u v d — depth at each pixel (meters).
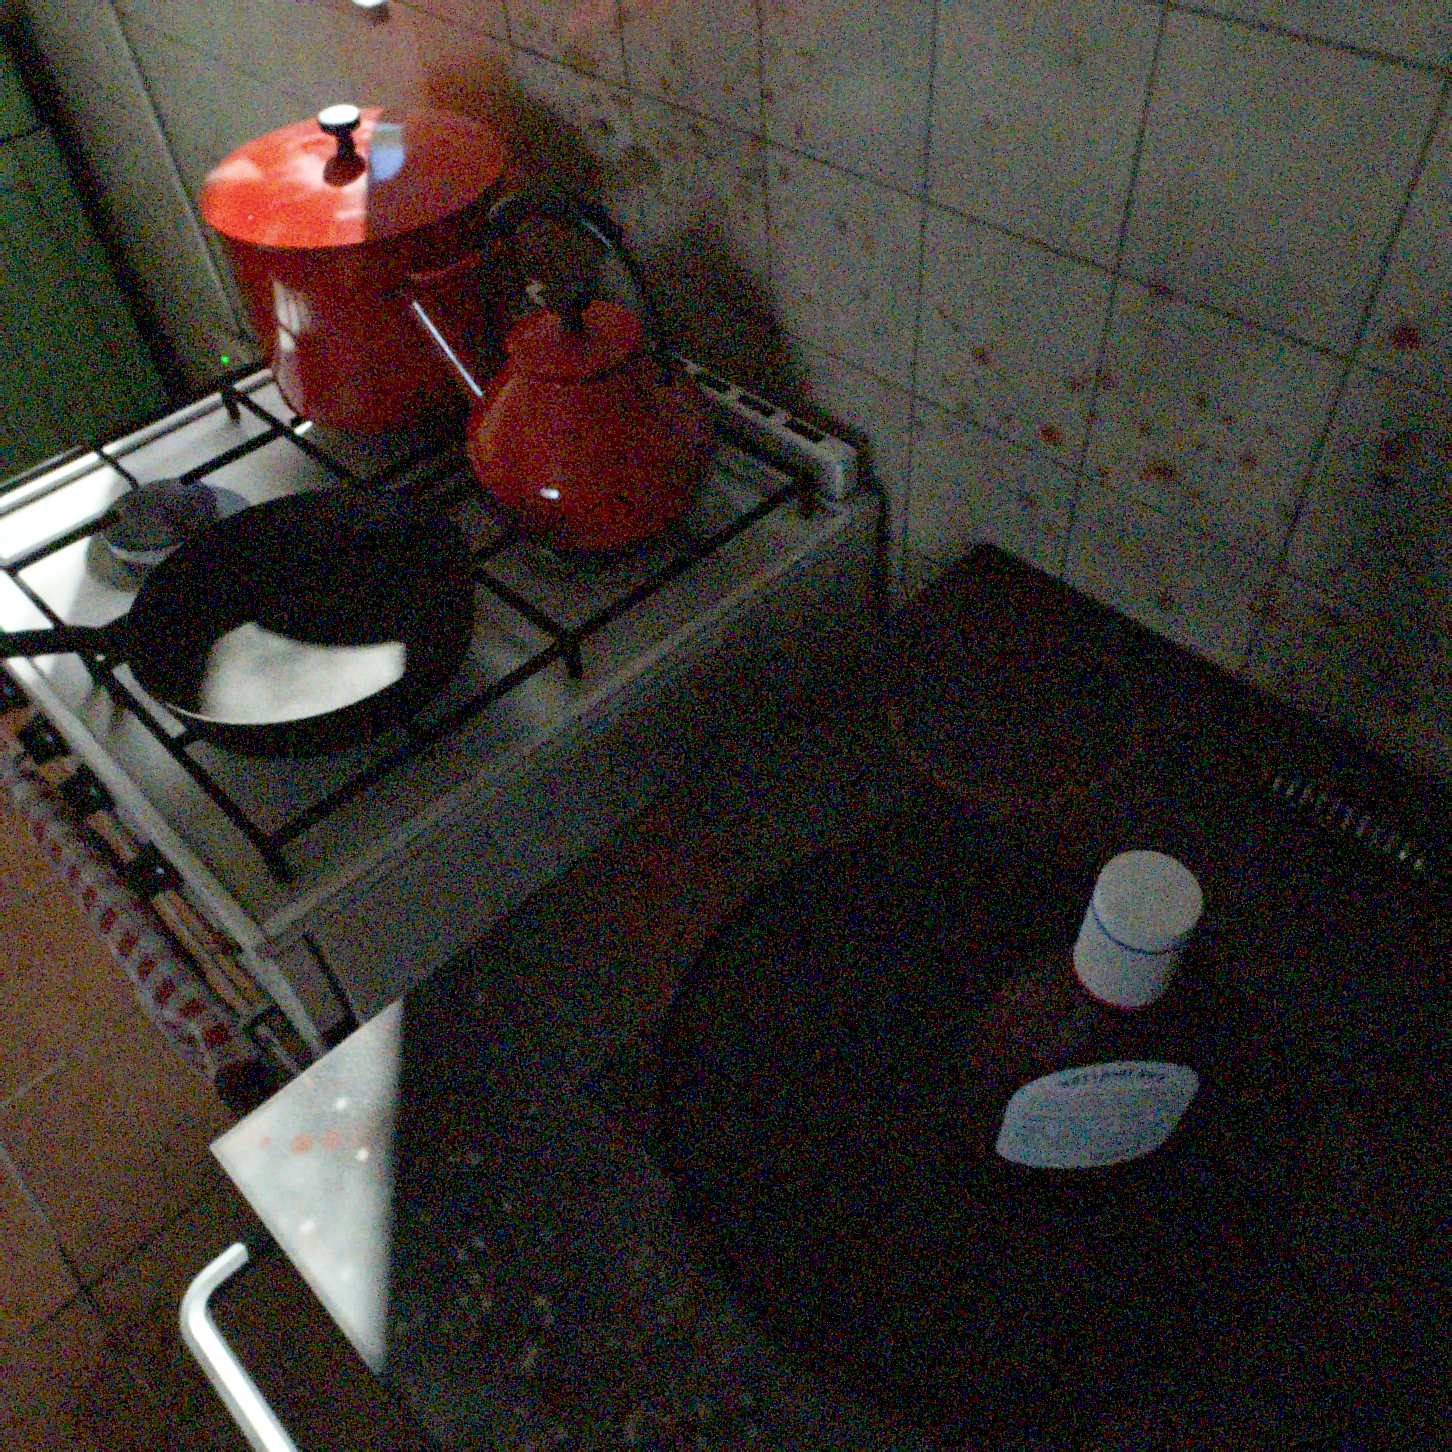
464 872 0.899
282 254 0.957
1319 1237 0.633
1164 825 0.807
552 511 0.922
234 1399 0.628
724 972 0.753
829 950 0.758
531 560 1.026
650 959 0.764
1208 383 0.776
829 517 1.040
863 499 1.041
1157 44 0.683
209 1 1.450
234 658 0.896
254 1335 1.417
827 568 1.039
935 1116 0.685
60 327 2.139
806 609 1.049
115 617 1.010
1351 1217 0.639
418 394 1.050
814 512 1.046
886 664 0.917
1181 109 0.692
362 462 1.130
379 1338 0.628
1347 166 0.646
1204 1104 0.681
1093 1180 0.657
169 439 1.173
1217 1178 0.654
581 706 0.903
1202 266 0.735
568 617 0.978
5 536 1.089
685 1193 0.663
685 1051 0.720
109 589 1.034
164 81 1.670
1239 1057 0.698
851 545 1.048
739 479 1.081
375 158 0.998
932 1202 0.654
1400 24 0.593
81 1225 1.513
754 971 0.752
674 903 0.790
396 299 0.987
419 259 0.974
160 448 1.164
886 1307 0.622
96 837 1.129
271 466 1.135
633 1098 0.705
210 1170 1.550
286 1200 0.678
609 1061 0.721
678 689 0.974
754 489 1.071
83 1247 1.495
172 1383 1.389
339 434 1.162
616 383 0.906
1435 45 0.587
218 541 0.931
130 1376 1.396
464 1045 0.733
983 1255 0.635
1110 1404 0.589
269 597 0.938
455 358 0.973
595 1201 0.667
